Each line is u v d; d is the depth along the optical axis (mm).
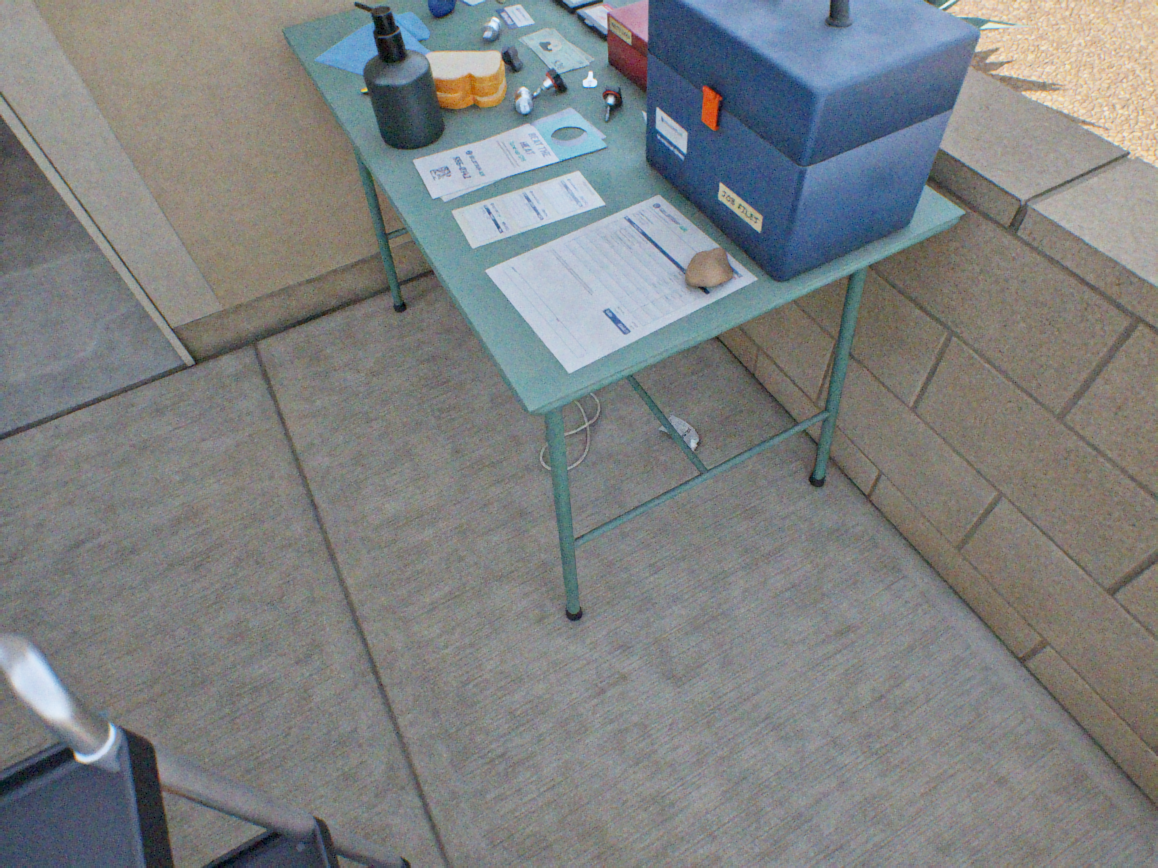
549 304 899
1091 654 1161
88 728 440
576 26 1346
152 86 1402
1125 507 992
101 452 1704
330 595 1457
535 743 1269
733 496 1551
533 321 883
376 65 1047
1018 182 957
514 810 1207
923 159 866
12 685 423
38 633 1437
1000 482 1181
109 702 1348
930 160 875
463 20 1383
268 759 1274
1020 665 1311
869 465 1490
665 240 963
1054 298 953
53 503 1623
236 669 1374
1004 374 1086
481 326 883
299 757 1274
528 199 1030
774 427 1656
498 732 1283
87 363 1884
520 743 1270
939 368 1195
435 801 1221
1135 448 940
